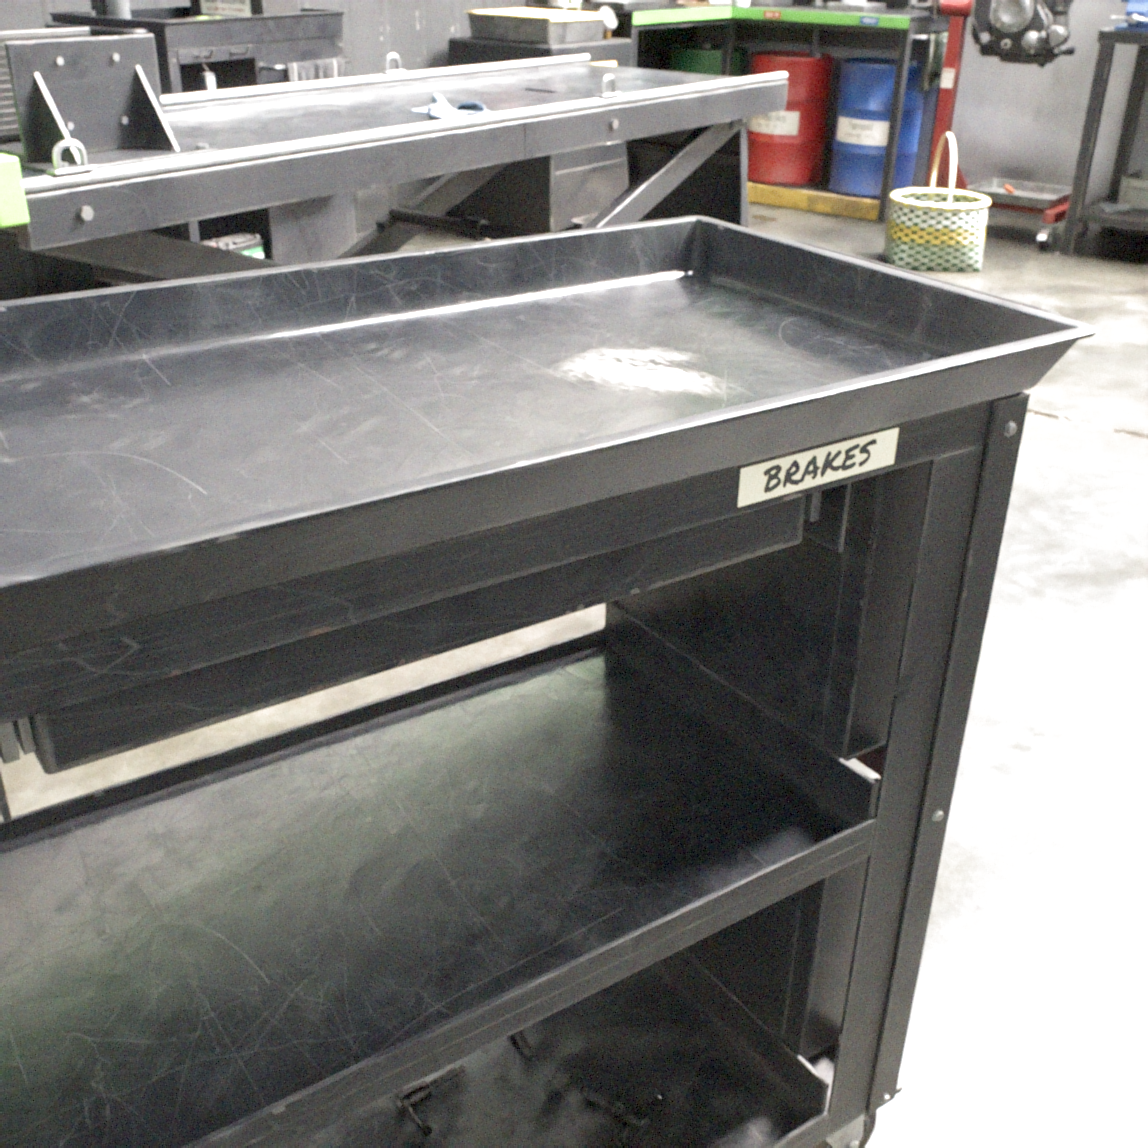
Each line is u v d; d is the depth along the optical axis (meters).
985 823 1.866
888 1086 1.244
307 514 0.585
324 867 0.997
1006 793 1.932
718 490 0.781
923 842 1.092
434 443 0.790
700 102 2.965
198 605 0.603
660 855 1.019
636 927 0.944
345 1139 1.183
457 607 0.725
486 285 1.087
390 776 1.105
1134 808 1.905
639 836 1.039
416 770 1.114
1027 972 1.599
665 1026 1.313
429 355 0.951
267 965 0.902
